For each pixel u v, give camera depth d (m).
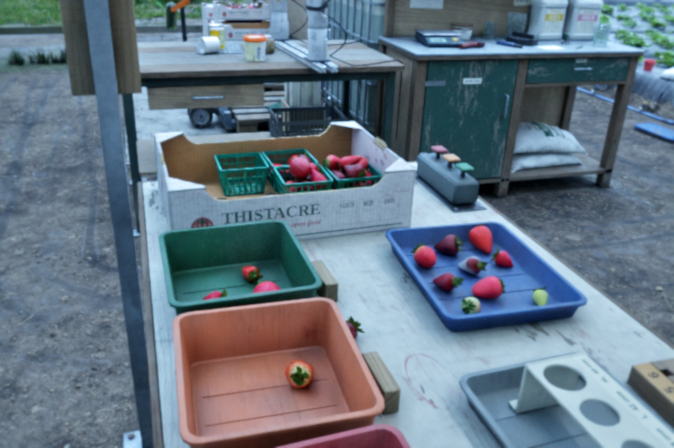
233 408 0.749
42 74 6.188
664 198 3.768
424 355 0.863
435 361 0.852
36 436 1.839
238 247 1.058
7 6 10.820
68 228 3.098
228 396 0.768
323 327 0.853
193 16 10.301
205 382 0.790
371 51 3.416
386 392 0.739
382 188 1.178
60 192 3.501
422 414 0.757
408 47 3.281
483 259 1.120
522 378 0.737
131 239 1.504
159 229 1.190
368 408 0.690
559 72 3.431
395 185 1.185
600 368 0.725
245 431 0.618
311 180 1.287
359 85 4.008
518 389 0.800
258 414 0.741
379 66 3.050
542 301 0.970
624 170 4.206
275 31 3.430
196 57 3.081
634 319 0.969
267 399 0.766
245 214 1.108
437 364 0.847
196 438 0.607
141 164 3.219
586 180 4.001
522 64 3.341
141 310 1.593
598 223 3.394
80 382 2.064
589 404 0.778
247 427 0.721
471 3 3.659
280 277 1.036
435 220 1.275
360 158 1.322
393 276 1.060
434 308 0.957
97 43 1.299
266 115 4.559
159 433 0.713
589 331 0.931
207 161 1.389
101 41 1.300
